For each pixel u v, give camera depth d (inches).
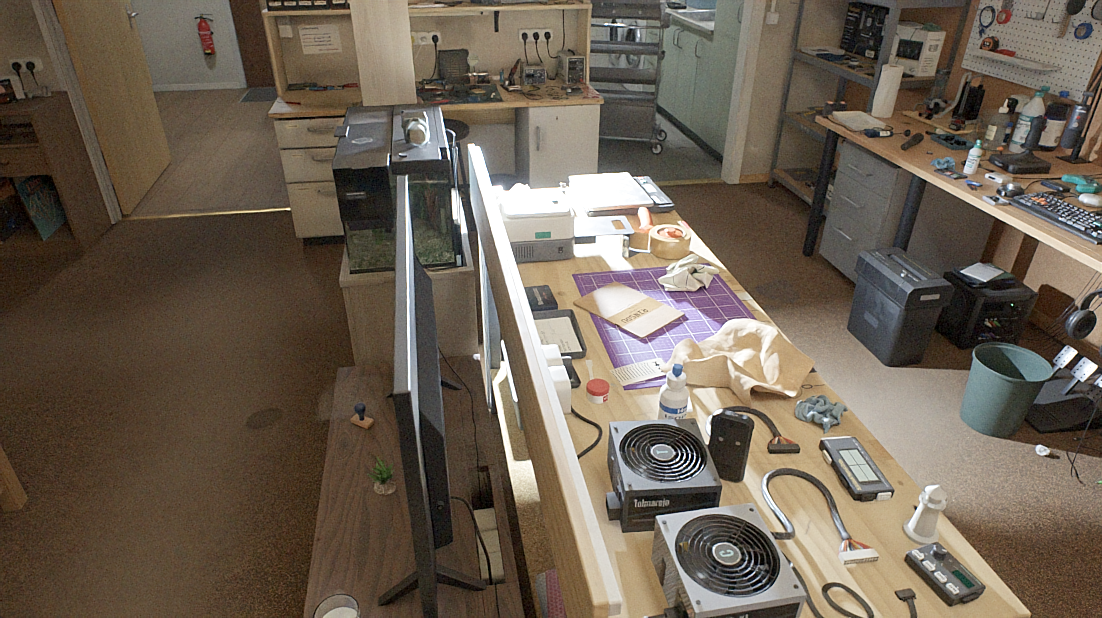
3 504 84.99
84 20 152.59
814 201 141.27
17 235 147.91
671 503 39.23
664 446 41.60
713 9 228.05
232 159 202.72
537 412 41.29
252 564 78.73
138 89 180.52
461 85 152.26
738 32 177.17
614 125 204.82
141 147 178.24
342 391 75.64
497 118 163.61
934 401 104.51
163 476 90.79
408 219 60.57
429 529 46.27
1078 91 111.35
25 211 154.09
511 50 158.76
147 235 156.45
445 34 154.58
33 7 138.27
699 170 194.59
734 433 41.74
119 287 135.33
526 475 79.53
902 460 93.45
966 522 84.11
